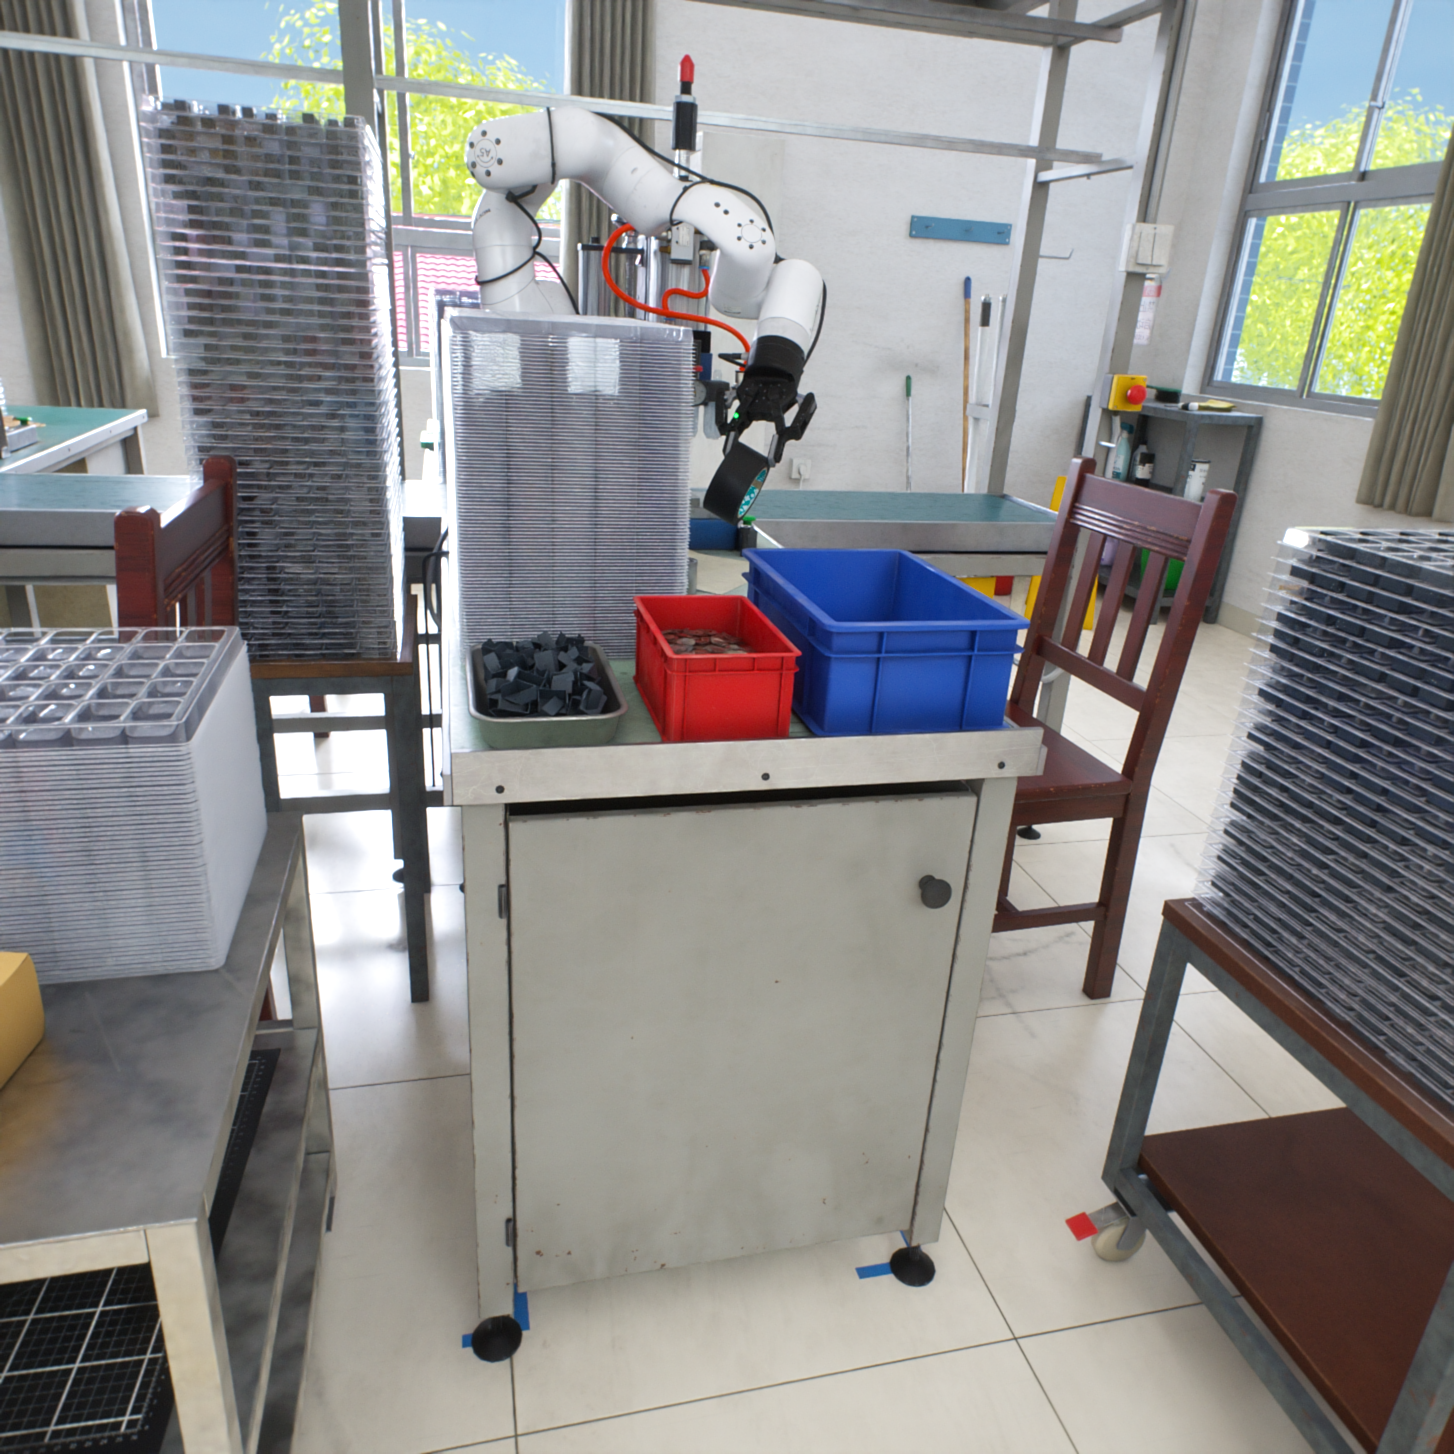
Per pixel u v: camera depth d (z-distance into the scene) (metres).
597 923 1.069
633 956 1.094
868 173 4.369
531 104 1.972
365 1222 1.417
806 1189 1.275
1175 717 3.463
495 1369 1.236
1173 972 1.277
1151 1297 1.381
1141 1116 1.358
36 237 3.730
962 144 2.180
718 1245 1.274
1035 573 2.329
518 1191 1.171
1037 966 2.074
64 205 3.698
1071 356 4.869
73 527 1.879
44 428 2.764
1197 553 1.690
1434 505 3.569
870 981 1.181
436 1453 1.144
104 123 3.711
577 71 3.924
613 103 2.003
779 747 1.023
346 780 2.663
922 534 2.272
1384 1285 1.212
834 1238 1.317
